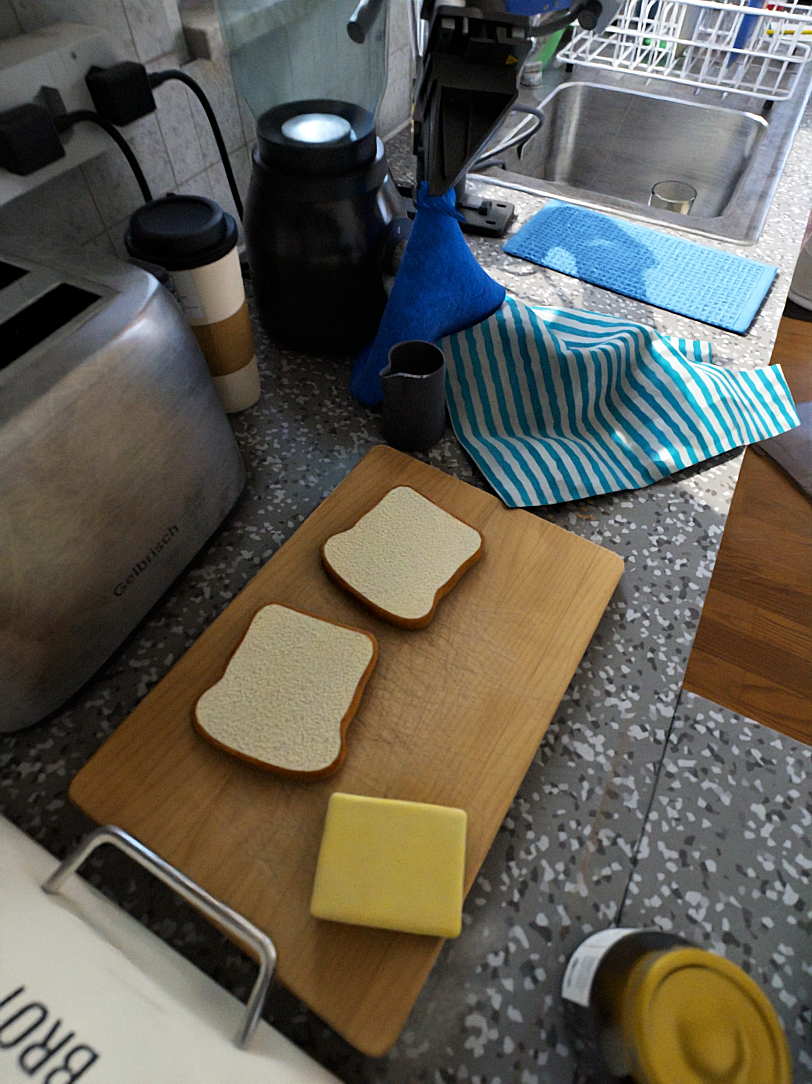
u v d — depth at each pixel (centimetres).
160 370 33.9
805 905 32.4
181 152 57.9
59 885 28.4
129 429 33.1
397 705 36.7
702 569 45.0
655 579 44.5
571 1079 28.3
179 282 42.5
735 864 33.6
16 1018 21.3
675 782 36.1
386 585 40.3
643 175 108.5
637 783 36.1
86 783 33.9
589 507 48.4
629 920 32.0
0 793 35.4
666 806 35.3
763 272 67.7
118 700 38.8
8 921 25.1
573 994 27.7
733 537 158.0
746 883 33.0
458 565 41.3
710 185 104.6
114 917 29.6
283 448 52.0
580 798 35.5
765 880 33.1
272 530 46.8
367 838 29.6
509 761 34.8
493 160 83.6
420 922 27.6
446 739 35.5
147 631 41.7
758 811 35.2
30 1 41.8
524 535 44.3
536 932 31.6
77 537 32.4
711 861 33.6
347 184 47.8
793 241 72.9
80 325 31.2
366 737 35.6
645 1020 21.9
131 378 32.1
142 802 33.4
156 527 38.2
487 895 32.6
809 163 85.5
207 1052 23.8
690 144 101.9
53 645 33.9
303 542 43.8
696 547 46.2
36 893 27.7
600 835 34.4
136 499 35.6
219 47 54.5
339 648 37.6
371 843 29.4
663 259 69.4
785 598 147.3
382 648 38.9
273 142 46.3
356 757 34.9
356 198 48.8
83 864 33.3
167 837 32.4
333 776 34.3
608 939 27.8
